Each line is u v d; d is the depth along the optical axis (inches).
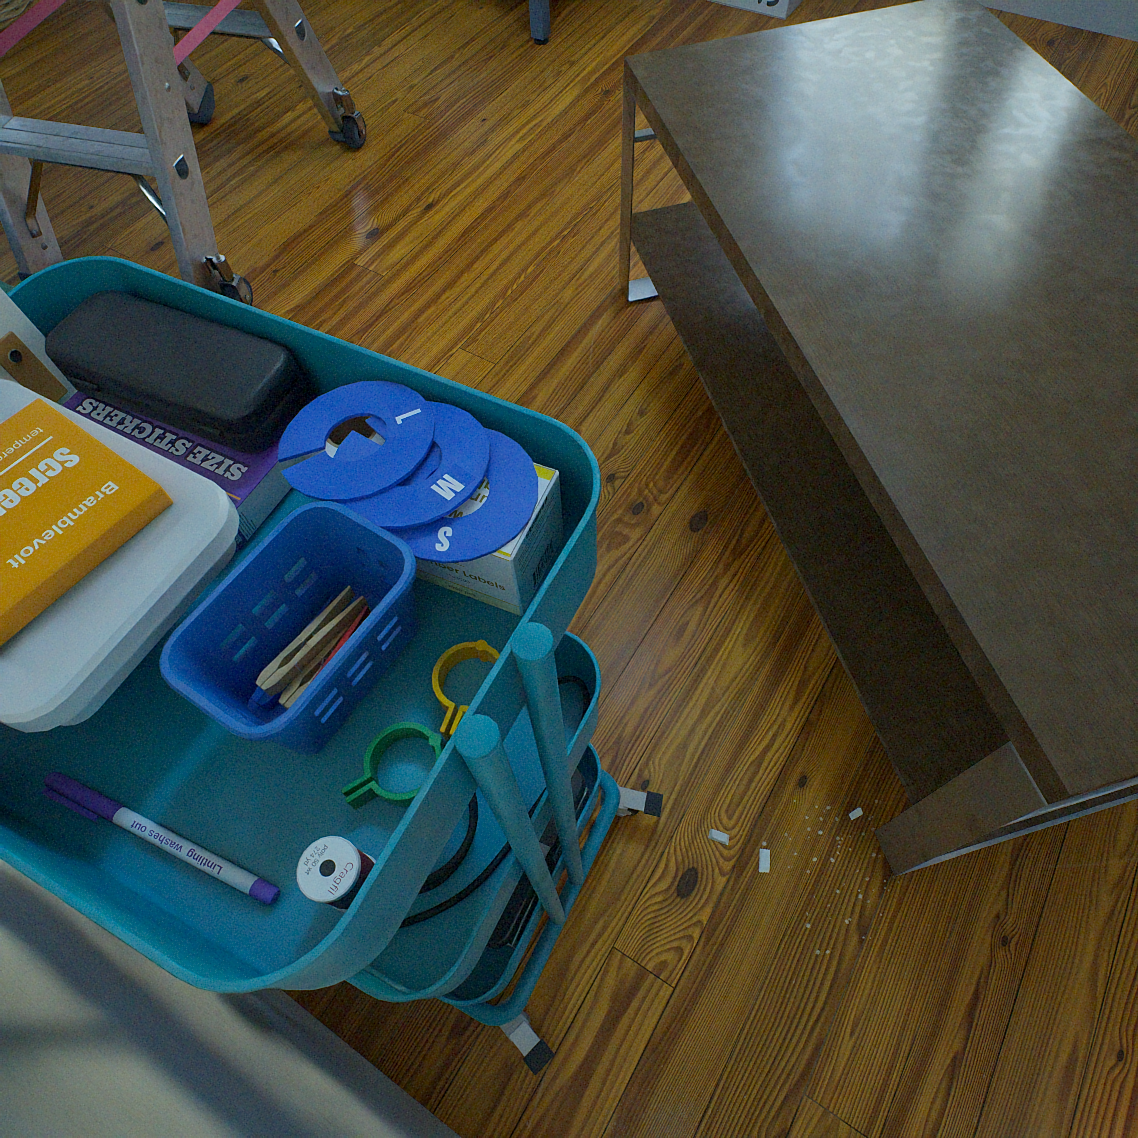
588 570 17.18
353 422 18.10
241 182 71.78
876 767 42.53
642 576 49.12
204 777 16.08
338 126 72.18
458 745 12.40
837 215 39.37
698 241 55.56
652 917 39.12
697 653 46.32
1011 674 26.67
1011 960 37.60
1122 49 77.87
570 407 56.47
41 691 13.36
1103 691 26.25
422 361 59.35
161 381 18.06
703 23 83.33
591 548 16.73
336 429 17.90
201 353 18.48
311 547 16.51
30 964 21.74
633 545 50.31
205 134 75.97
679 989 37.47
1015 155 41.36
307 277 64.73
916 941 38.16
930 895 39.18
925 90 44.75
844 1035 36.28
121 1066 19.71
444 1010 37.37
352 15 86.91
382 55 82.32
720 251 54.93
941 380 33.53
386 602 14.70
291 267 65.45
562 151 72.46
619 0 86.50
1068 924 38.30
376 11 87.18
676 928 38.83
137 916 13.05
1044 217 38.73
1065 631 27.41
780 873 39.96
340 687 15.10
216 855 15.08
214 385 17.93
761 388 48.29
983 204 39.41
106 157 54.65
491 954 33.61
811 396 34.92
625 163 52.85
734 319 51.44
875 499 31.72
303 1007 37.65
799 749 43.18
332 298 63.31
